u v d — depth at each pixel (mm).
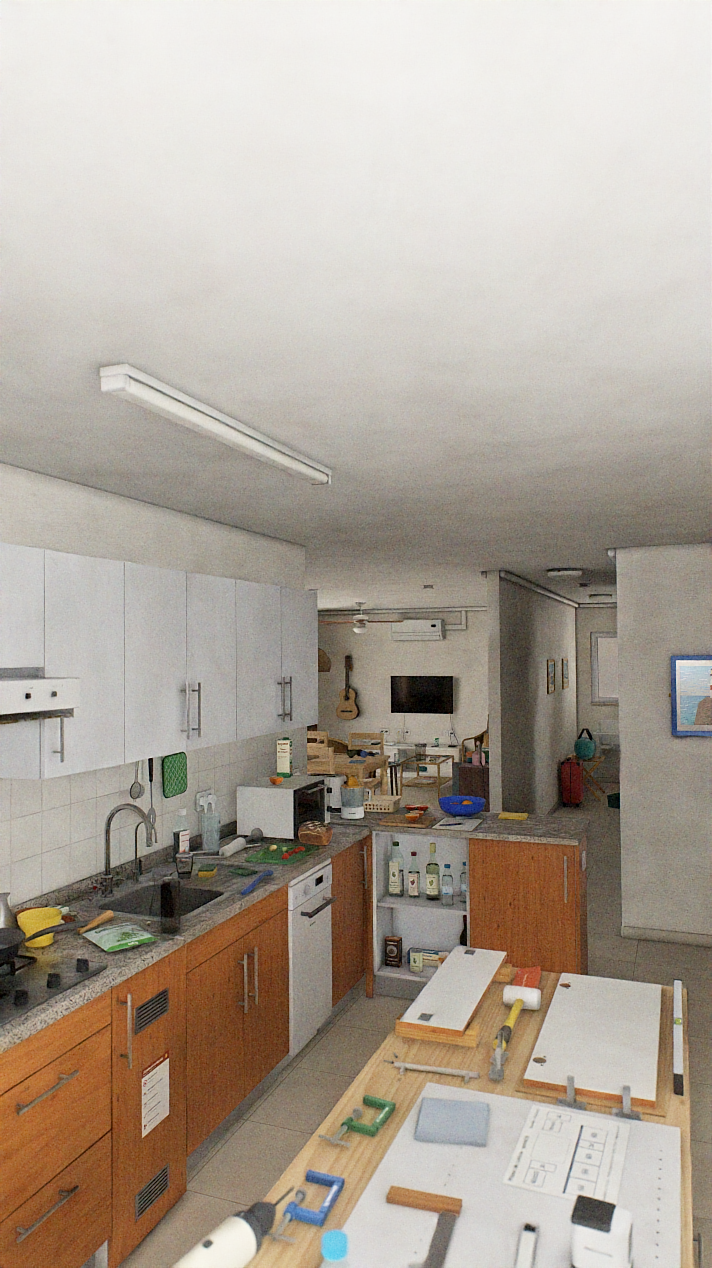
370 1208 1534
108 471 3025
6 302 1570
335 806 4846
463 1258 1406
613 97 1003
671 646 5277
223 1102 3072
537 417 2374
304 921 3723
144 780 3605
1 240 1335
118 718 2932
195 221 1282
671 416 2376
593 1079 1977
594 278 1490
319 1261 1424
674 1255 1408
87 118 1033
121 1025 2525
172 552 3845
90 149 1097
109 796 3383
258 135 1070
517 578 7318
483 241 1352
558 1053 2106
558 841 4085
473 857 4254
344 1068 3692
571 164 1140
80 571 2758
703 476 3204
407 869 4680
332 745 10144
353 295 1552
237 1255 1133
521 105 1016
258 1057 3328
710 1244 2580
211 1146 3102
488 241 1352
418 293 1546
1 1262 2070
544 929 4122
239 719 3735
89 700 2790
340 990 4130
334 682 13074
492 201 1232
